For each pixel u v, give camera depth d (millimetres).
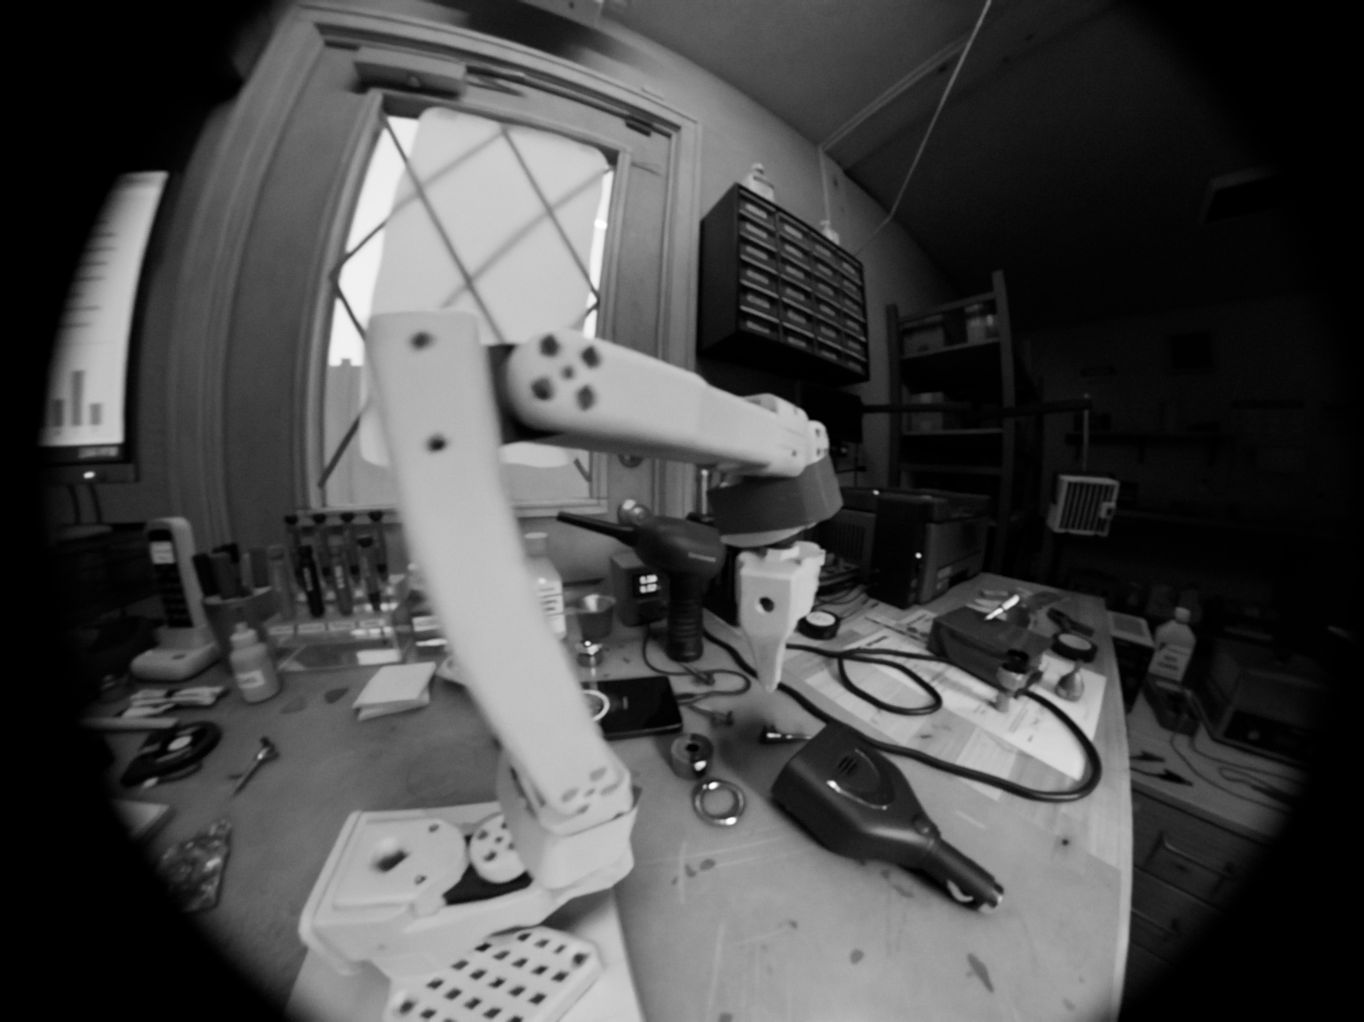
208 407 240
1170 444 1179
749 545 186
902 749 193
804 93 683
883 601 508
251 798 78
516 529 65
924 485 1208
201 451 236
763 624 163
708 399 98
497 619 57
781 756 208
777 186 818
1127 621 392
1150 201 559
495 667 55
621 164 581
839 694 282
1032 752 163
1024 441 973
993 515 996
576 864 71
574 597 672
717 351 693
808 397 531
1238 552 809
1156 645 345
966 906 81
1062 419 1844
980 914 75
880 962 68
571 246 575
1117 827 84
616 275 627
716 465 156
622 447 121
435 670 266
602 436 77
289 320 314
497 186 468
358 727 166
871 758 156
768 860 127
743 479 188
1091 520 465
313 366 352
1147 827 168
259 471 317
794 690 281
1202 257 616
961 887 84
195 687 118
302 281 313
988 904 73
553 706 64
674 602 337
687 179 647
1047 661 270
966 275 1546
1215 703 203
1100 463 1616
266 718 133
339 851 51
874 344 1141
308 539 375
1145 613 1129
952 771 165
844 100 684
